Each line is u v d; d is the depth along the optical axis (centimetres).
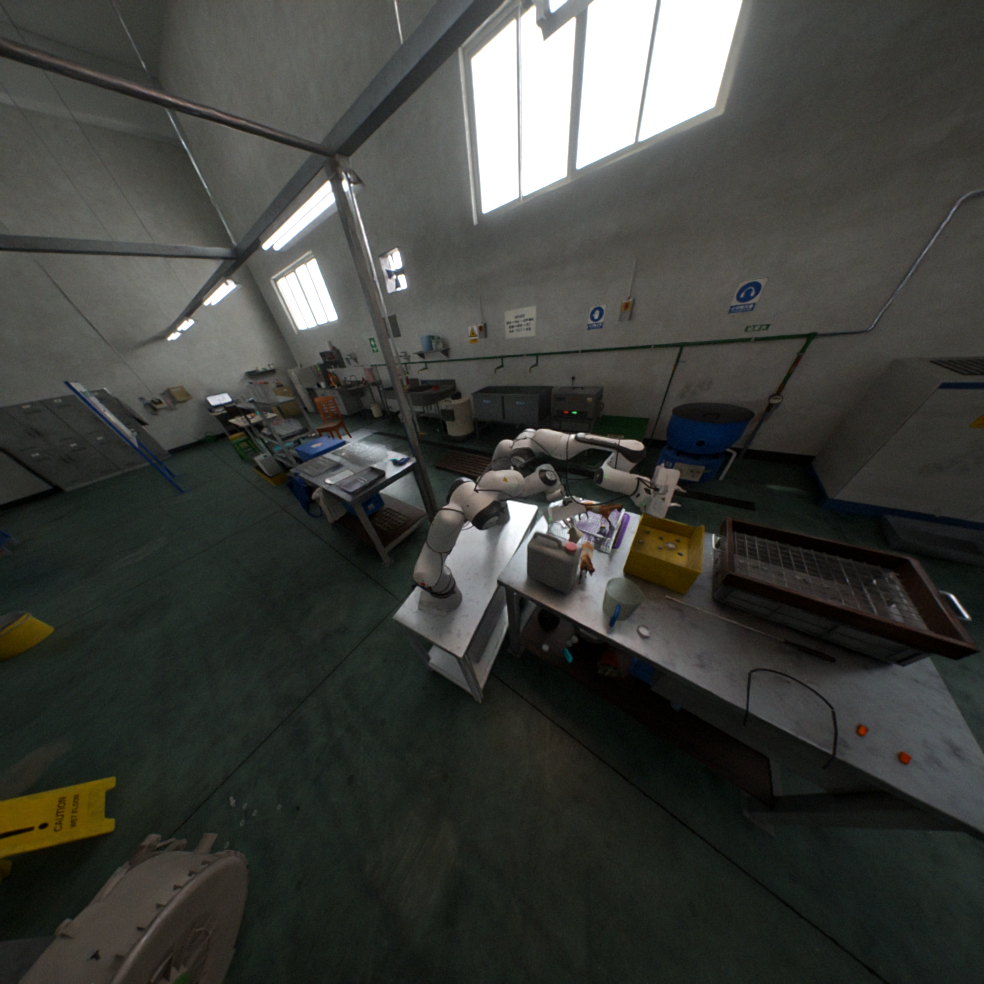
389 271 441.4
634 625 88.2
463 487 84.6
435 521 84.0
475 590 122.8
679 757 114.5
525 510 166.9
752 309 231.1
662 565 93.0
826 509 215.8
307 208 144.3
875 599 80.4
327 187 129.1
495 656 149.0
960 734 58.4
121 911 76.3
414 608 119.5
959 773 54.1
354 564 244.6
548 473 106.3
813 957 77.2
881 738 59.7
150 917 73.8
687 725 110.6
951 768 54.8
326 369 723.4
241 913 94.2
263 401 313.8
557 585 100.6
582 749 121.1
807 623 76.9
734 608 88.0
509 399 371.0
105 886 81.4
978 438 156.9
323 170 126.9
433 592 107.2
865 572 83.1
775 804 89.9
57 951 70.4
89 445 550.2
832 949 77.8
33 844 104.3
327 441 311.0
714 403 263.5
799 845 92.7
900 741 58.9
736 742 104.4
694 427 241.3
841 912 82.0
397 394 183.7
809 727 62.8
